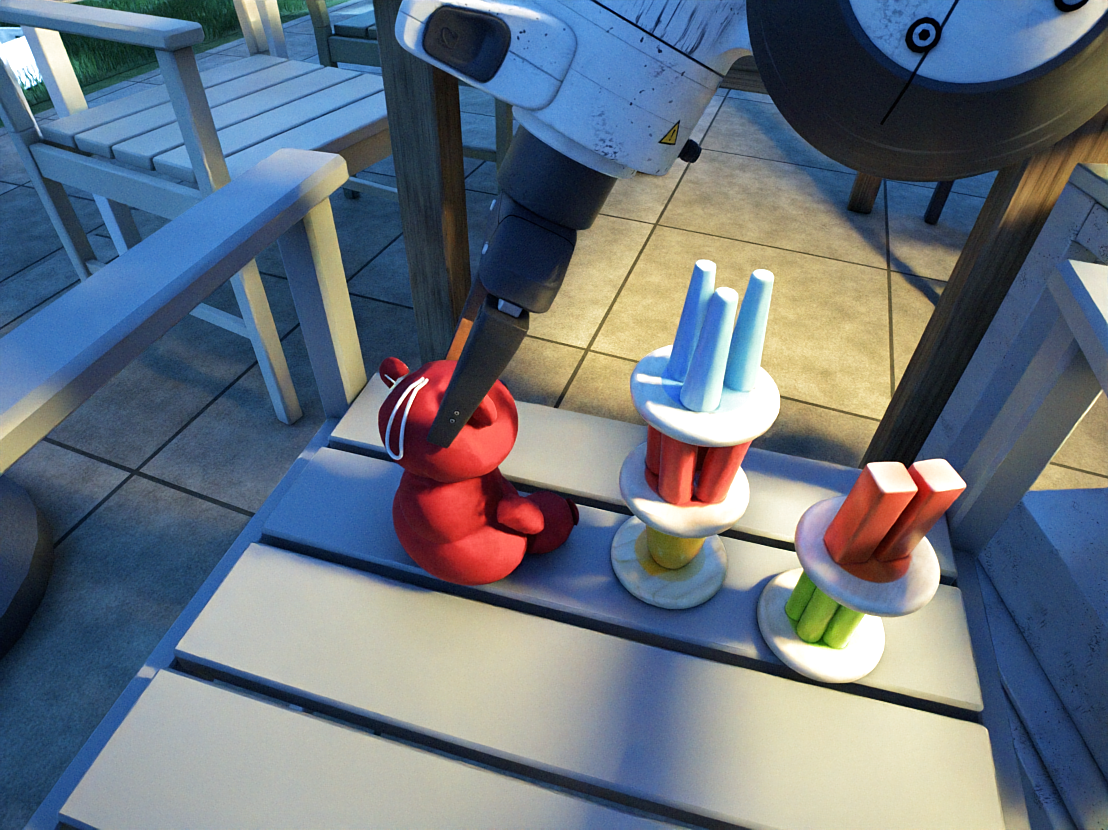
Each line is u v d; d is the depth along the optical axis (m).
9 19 0.849
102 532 0.995
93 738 0.383
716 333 0.305
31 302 1.448
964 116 0.153
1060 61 0.140
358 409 0.566
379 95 1.178
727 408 0.337
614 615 0.428
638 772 0.357
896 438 0.789
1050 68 0.141
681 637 0.419
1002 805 0.367
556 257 0.290
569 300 1.494
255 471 1.095
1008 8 0.136
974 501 0.467
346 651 0.405
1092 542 0.626
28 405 0.273
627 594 0.440
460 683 0.392
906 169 0.176
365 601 0.431
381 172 1.989
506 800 0.345
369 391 0.584
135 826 0.329
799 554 0.366
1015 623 0.673
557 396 1.252
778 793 0.350
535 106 0.255
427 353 0.979
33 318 0.315
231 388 1.247
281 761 0.356
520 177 0.291
